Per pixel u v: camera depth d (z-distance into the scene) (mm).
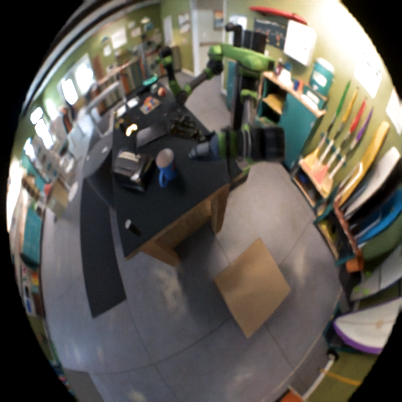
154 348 843
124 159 575
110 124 2412
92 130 2495
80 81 3800
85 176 752
